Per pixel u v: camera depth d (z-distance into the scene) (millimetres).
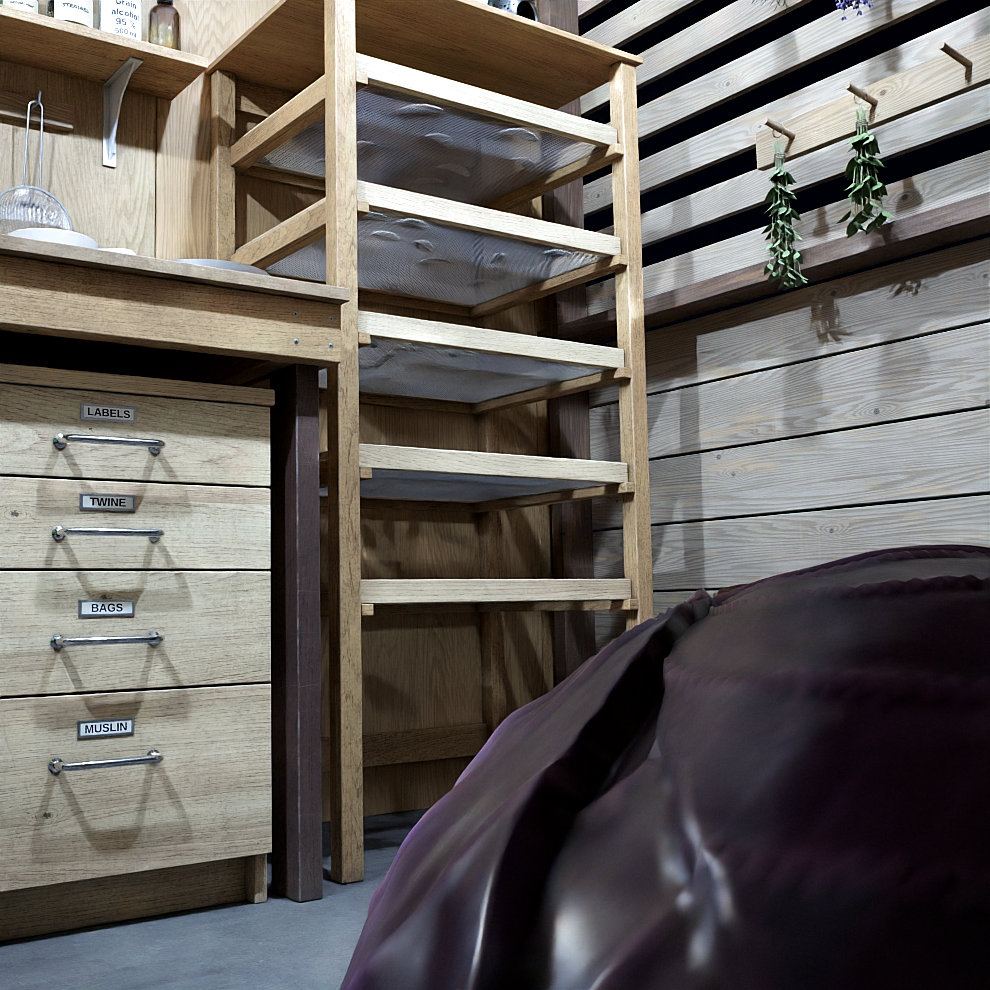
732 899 108
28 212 2062
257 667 1725
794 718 120
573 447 2725
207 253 2325
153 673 1635
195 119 2334
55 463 1582
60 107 2163
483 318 2660
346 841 1834
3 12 1964
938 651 124
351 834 1840
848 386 2189
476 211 2103
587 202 2798
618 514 2671
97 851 1571
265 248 2185
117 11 2135
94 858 1568
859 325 2175
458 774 2561
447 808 157
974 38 2010
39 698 1545
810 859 106
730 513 2407
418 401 2565
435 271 2383
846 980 99
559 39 2239
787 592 147
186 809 1646
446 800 159
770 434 2332
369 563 2478
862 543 2152
